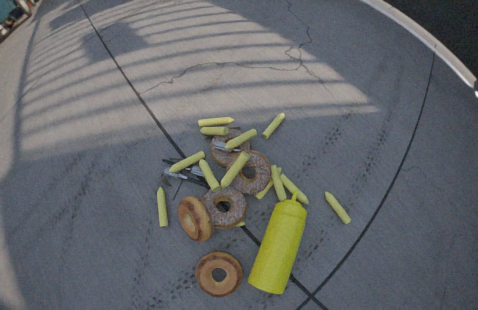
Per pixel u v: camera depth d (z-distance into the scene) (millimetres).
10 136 458
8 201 348
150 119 459
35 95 543
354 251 323
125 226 350
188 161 381
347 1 832
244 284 308
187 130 444
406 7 689
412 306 244
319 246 333
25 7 1235
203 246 339
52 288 265
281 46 579
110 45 628
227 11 693
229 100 479
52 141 440
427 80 558
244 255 332
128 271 310
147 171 402
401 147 422
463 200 340
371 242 328
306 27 643
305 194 379
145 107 478
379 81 526
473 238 282
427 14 610
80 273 295
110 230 344
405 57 613
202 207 299
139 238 341
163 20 682
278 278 246
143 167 406
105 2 913
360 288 288
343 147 423
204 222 288
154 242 339
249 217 362
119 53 595
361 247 326
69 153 422
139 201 374
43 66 637
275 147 424
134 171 402
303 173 398
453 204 340
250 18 663
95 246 326
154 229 350
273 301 291
